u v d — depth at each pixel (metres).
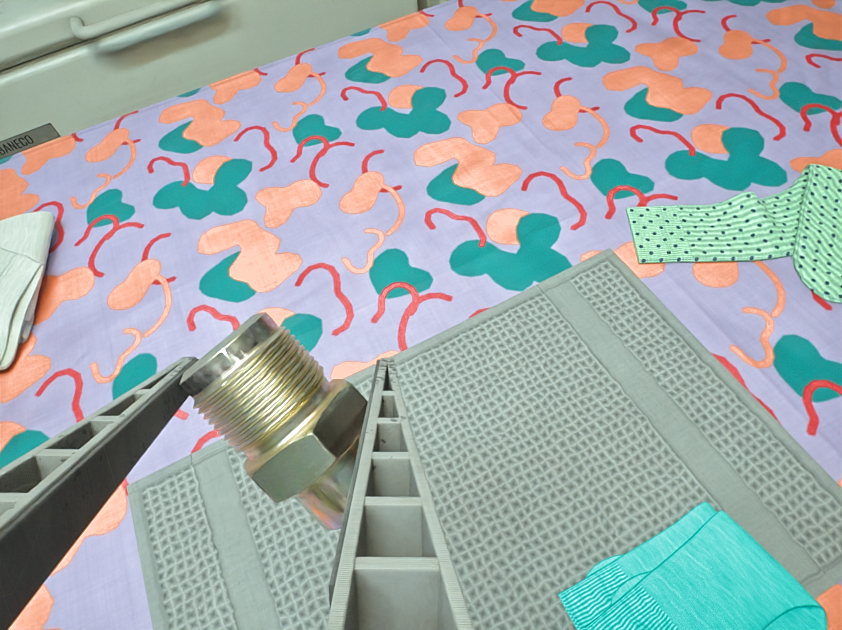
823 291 0.450
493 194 0.555
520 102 0.632
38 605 0.380
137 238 0.572
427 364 0.452
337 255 0.531
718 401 0.409
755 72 0.621
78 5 0.791
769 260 0.478
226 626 0.359
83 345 0.502
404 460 0.108
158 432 0.137
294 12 0.942
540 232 0.521
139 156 0.649
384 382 0.146
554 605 0.346
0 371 0.495
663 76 0.633
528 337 0.456
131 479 0.425
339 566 0.079
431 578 0.079
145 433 0.130
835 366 0.418
